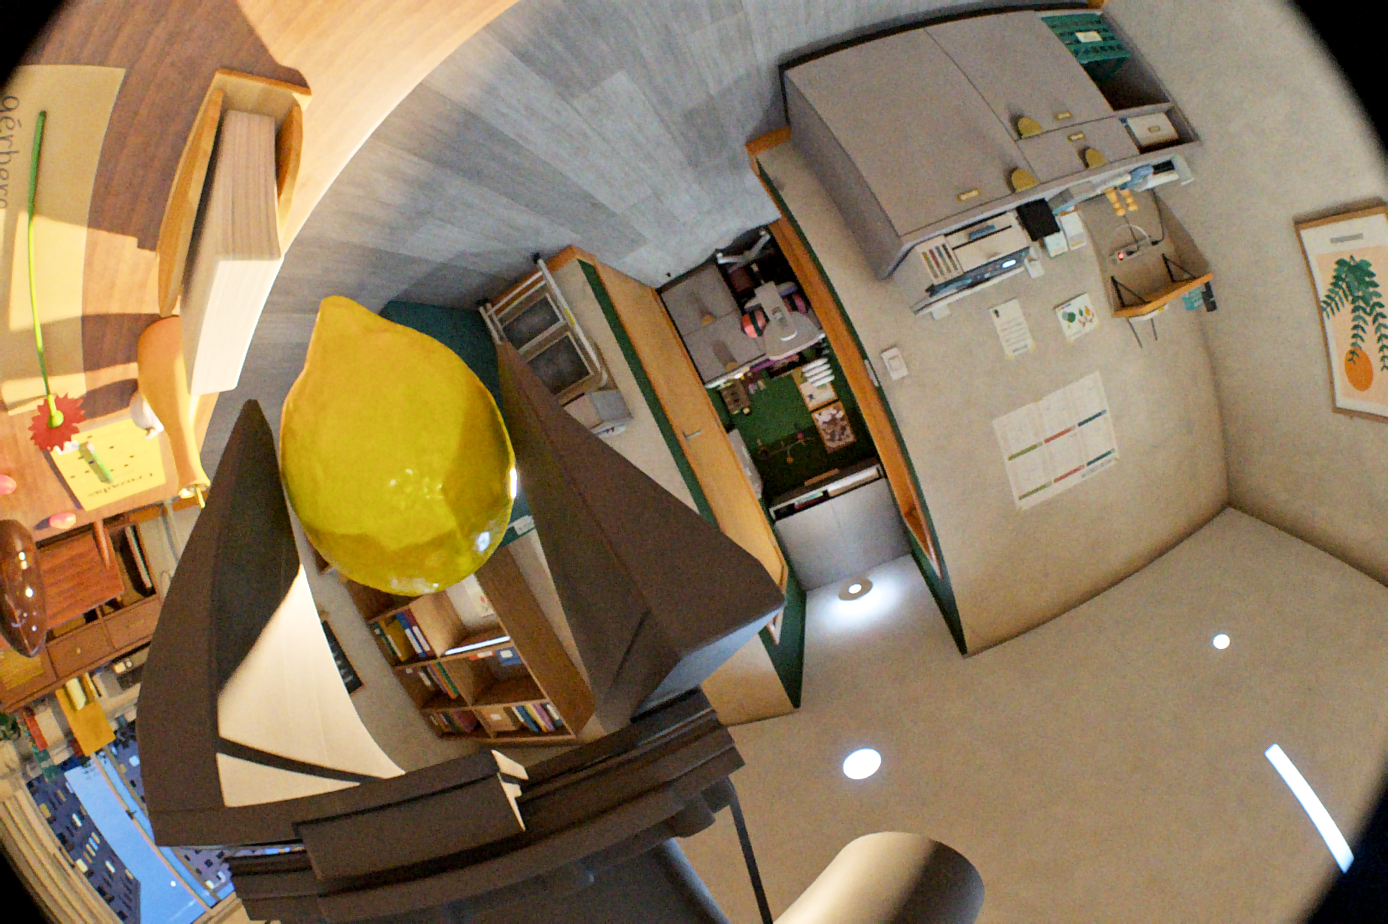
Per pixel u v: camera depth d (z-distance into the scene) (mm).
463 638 2441
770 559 2713
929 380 1520
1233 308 742
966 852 797
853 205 1254
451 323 1747
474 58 636
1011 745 1072
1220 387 983
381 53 125
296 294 1033
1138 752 665
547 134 1034
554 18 616
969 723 1294
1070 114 717
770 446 3378
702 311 2839
